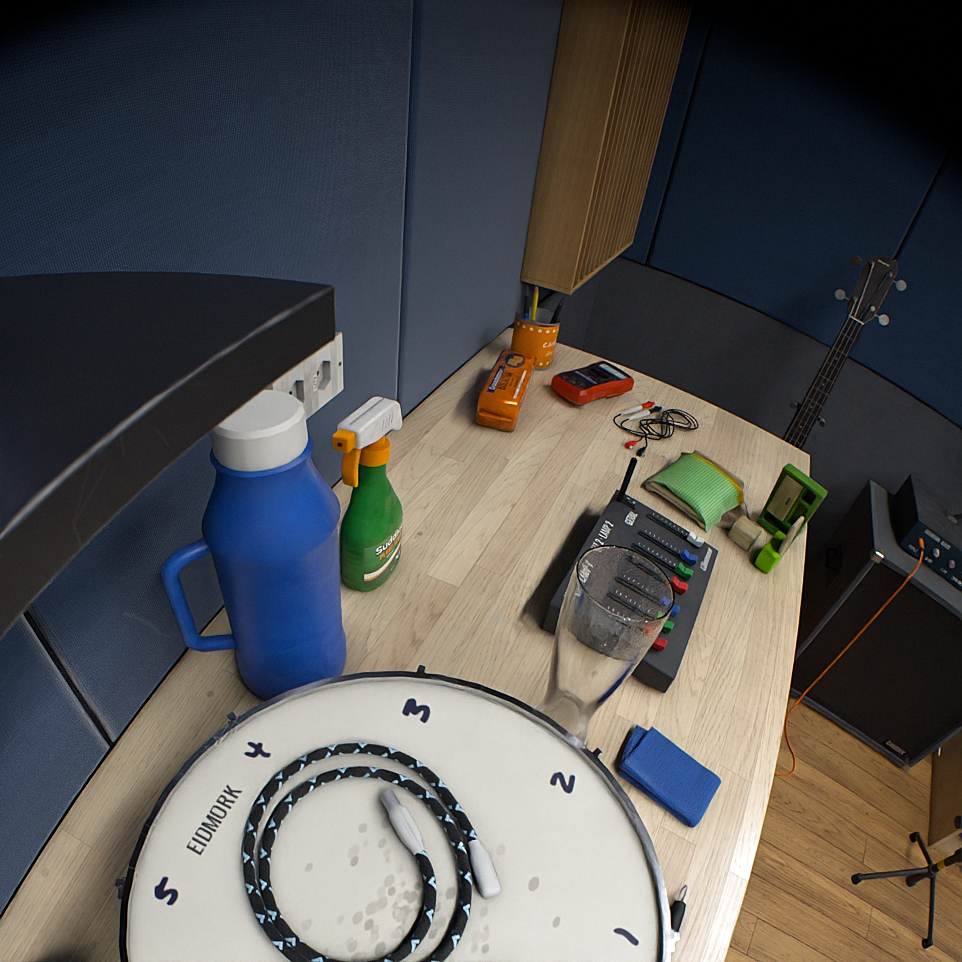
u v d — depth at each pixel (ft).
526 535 2.407
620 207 2.810
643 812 1.973
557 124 1.903
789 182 2.713
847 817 5.295
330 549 1.573
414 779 1.507
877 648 4.614
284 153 1.066
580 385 2.725
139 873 1.411
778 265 3.410
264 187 1.113
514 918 1.393
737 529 2.404
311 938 1.369
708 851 1.930
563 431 2.723
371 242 1.640
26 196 0.673
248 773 1.505
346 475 1.741
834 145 2.256
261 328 0.450
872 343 3.499
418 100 1.247
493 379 2.591
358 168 1.313
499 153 1.836
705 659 2.212
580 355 3.089
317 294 0.481
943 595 3.759
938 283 2.679
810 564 5.977
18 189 0.650
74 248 0.844
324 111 1.038
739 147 2.663
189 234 1.054
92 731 1.890
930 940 4.714
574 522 2.454
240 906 1.390
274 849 1.439
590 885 1.422
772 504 2.410
